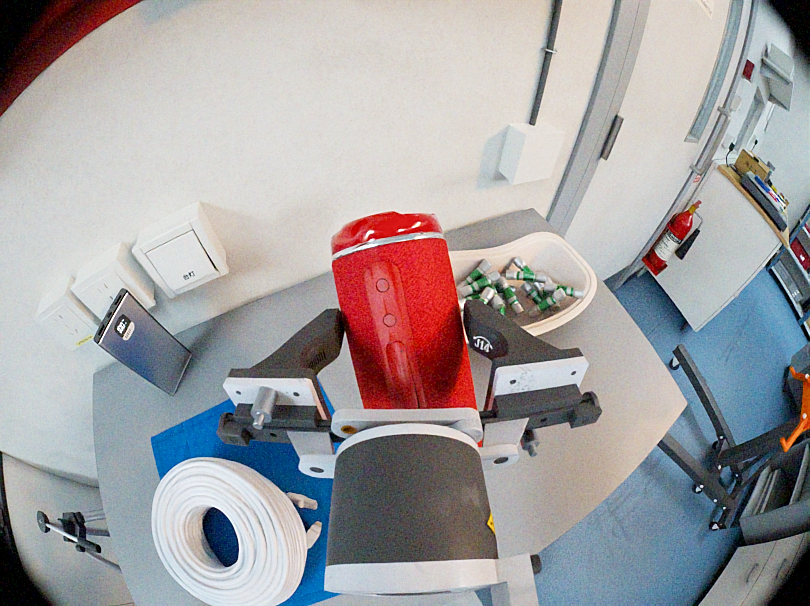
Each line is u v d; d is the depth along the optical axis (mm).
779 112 984
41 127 86
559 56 291
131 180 198
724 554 568
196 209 253
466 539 66
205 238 264
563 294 345
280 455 287
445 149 364
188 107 185
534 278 377
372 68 242
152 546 192
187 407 306
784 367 1184
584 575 757
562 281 420
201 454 275
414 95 285
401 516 69
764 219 692
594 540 847
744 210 798
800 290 1435
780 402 1020
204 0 115
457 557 60
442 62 261
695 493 865
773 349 1299
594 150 467
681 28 251
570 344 372
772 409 1011
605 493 260
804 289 1427
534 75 310
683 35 268
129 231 233
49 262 175
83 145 137
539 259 436
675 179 804
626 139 497
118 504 210
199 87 177
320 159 302
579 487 269
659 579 642
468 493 80
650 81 370
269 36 173
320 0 164
